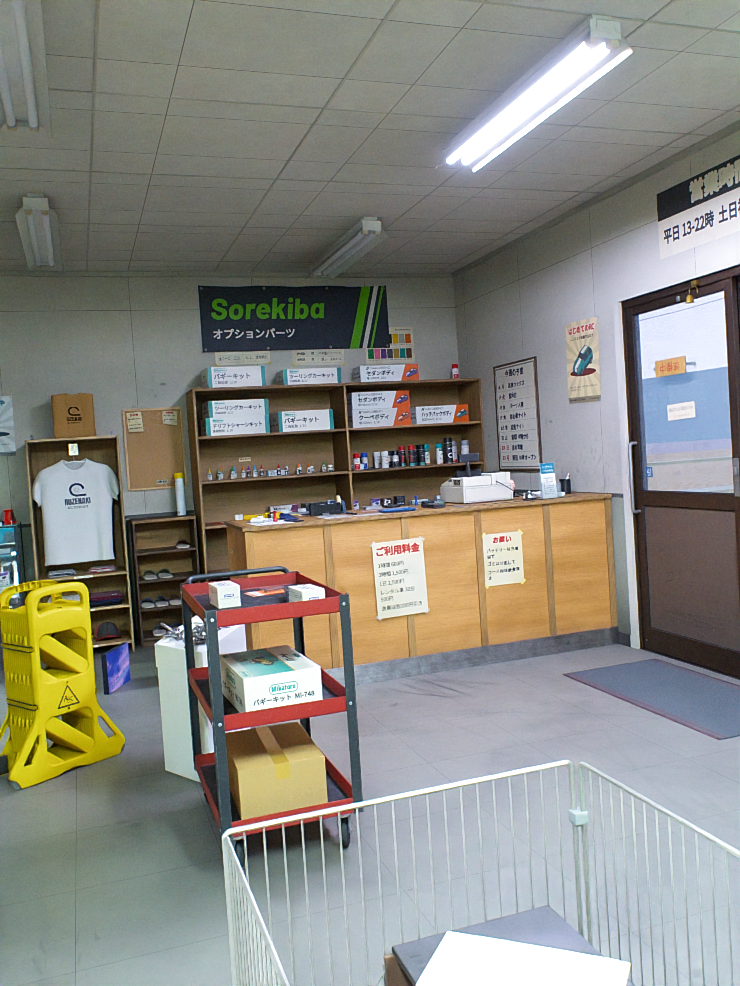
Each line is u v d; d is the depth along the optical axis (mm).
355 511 5157
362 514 4867
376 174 4441
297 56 3076
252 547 4509
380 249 6092
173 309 6375
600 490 5325
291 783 2735
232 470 6213
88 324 6182
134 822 3078
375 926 2299
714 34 3119
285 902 2454
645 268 4754
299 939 2261
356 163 4252
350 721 2697
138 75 3143
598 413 5284
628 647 5145
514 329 6197
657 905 2311
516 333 6174
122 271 6229
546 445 5897
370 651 4742
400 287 6957
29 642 3525
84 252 5632
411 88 3412
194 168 4170
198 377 6442
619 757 3394
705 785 3072
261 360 6592
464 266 6834
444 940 1417
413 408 6724
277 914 2393
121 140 3754
